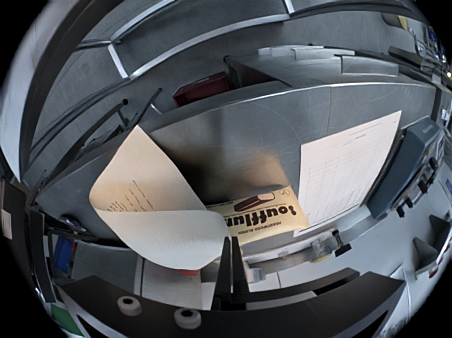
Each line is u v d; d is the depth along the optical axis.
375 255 0.317
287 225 0.131
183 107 0.135
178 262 0.152
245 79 0.528
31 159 0.118
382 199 0.229
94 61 0.587
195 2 0.521
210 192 0.169
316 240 0.385
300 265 0.435
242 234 0.137
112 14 0.413
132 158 0.123
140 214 0.100
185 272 0.296
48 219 0.072
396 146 0.162
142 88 0.818
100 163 0.124
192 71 0.811
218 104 0.114
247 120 0.118
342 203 0.252
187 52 0.729
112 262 0.212
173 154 0.130
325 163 0.161
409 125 0.134
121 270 0.198
